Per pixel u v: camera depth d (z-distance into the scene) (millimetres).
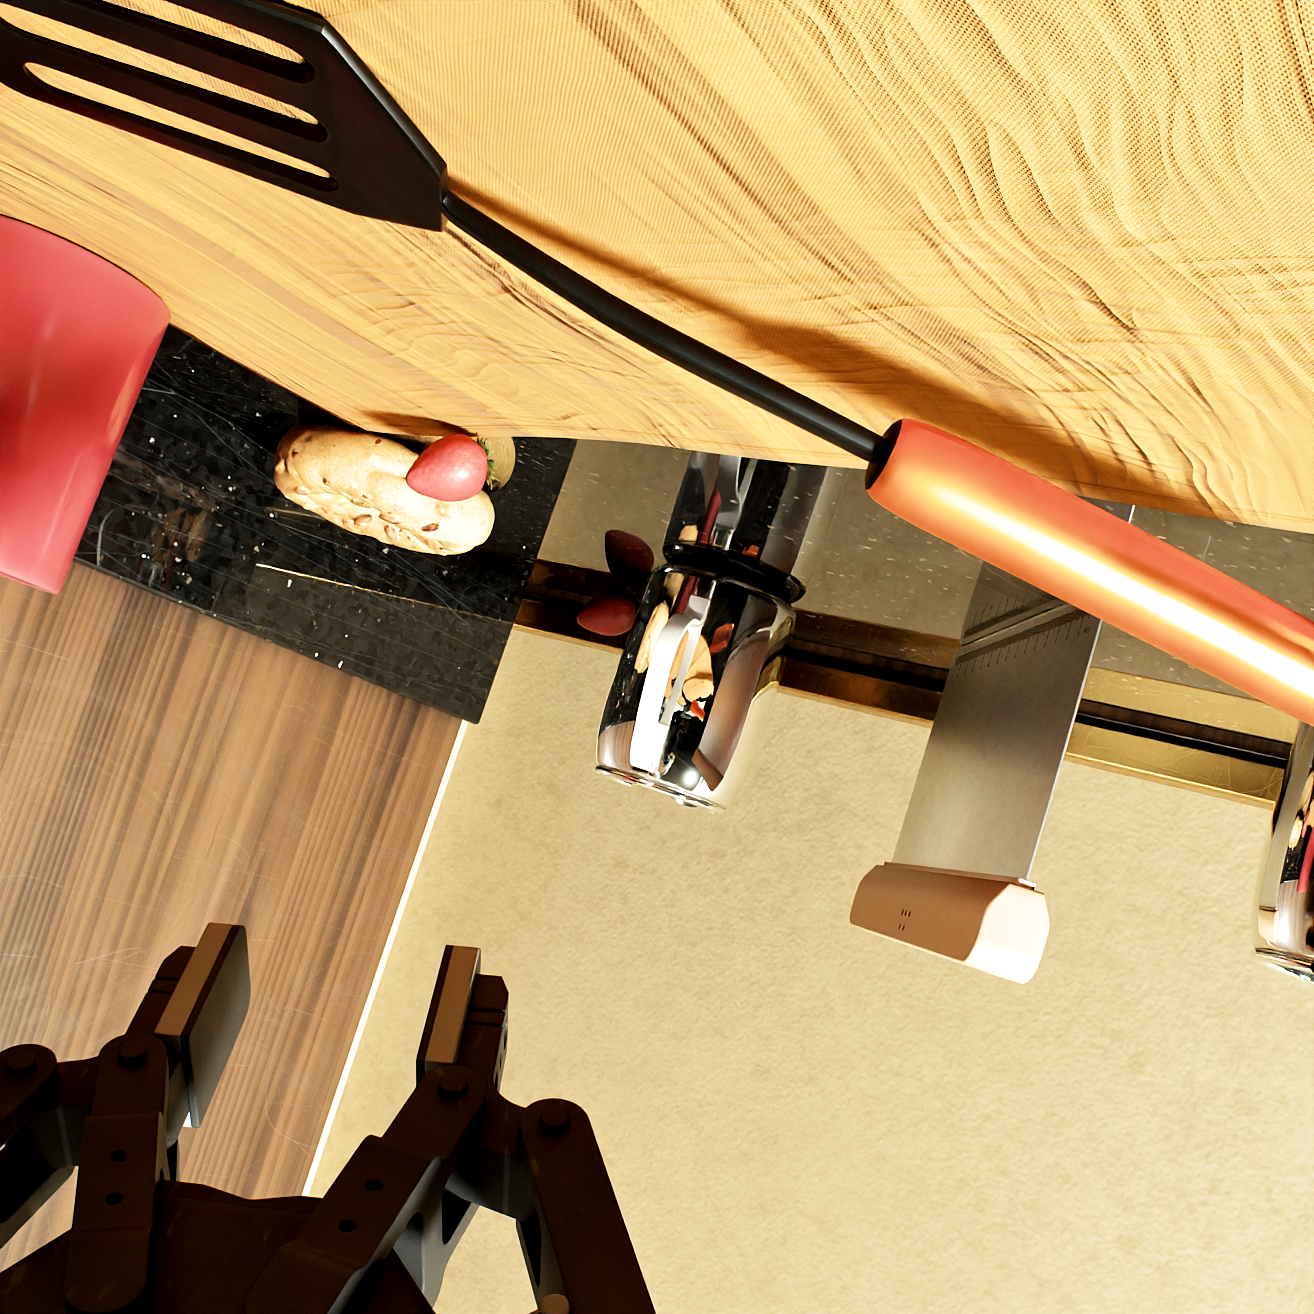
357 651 685
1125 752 594
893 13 185
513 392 425
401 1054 785
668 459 444
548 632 789
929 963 634
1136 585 279
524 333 368
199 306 442
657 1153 681
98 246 411
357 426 537
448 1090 245
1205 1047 558
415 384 452
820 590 554
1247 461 290
